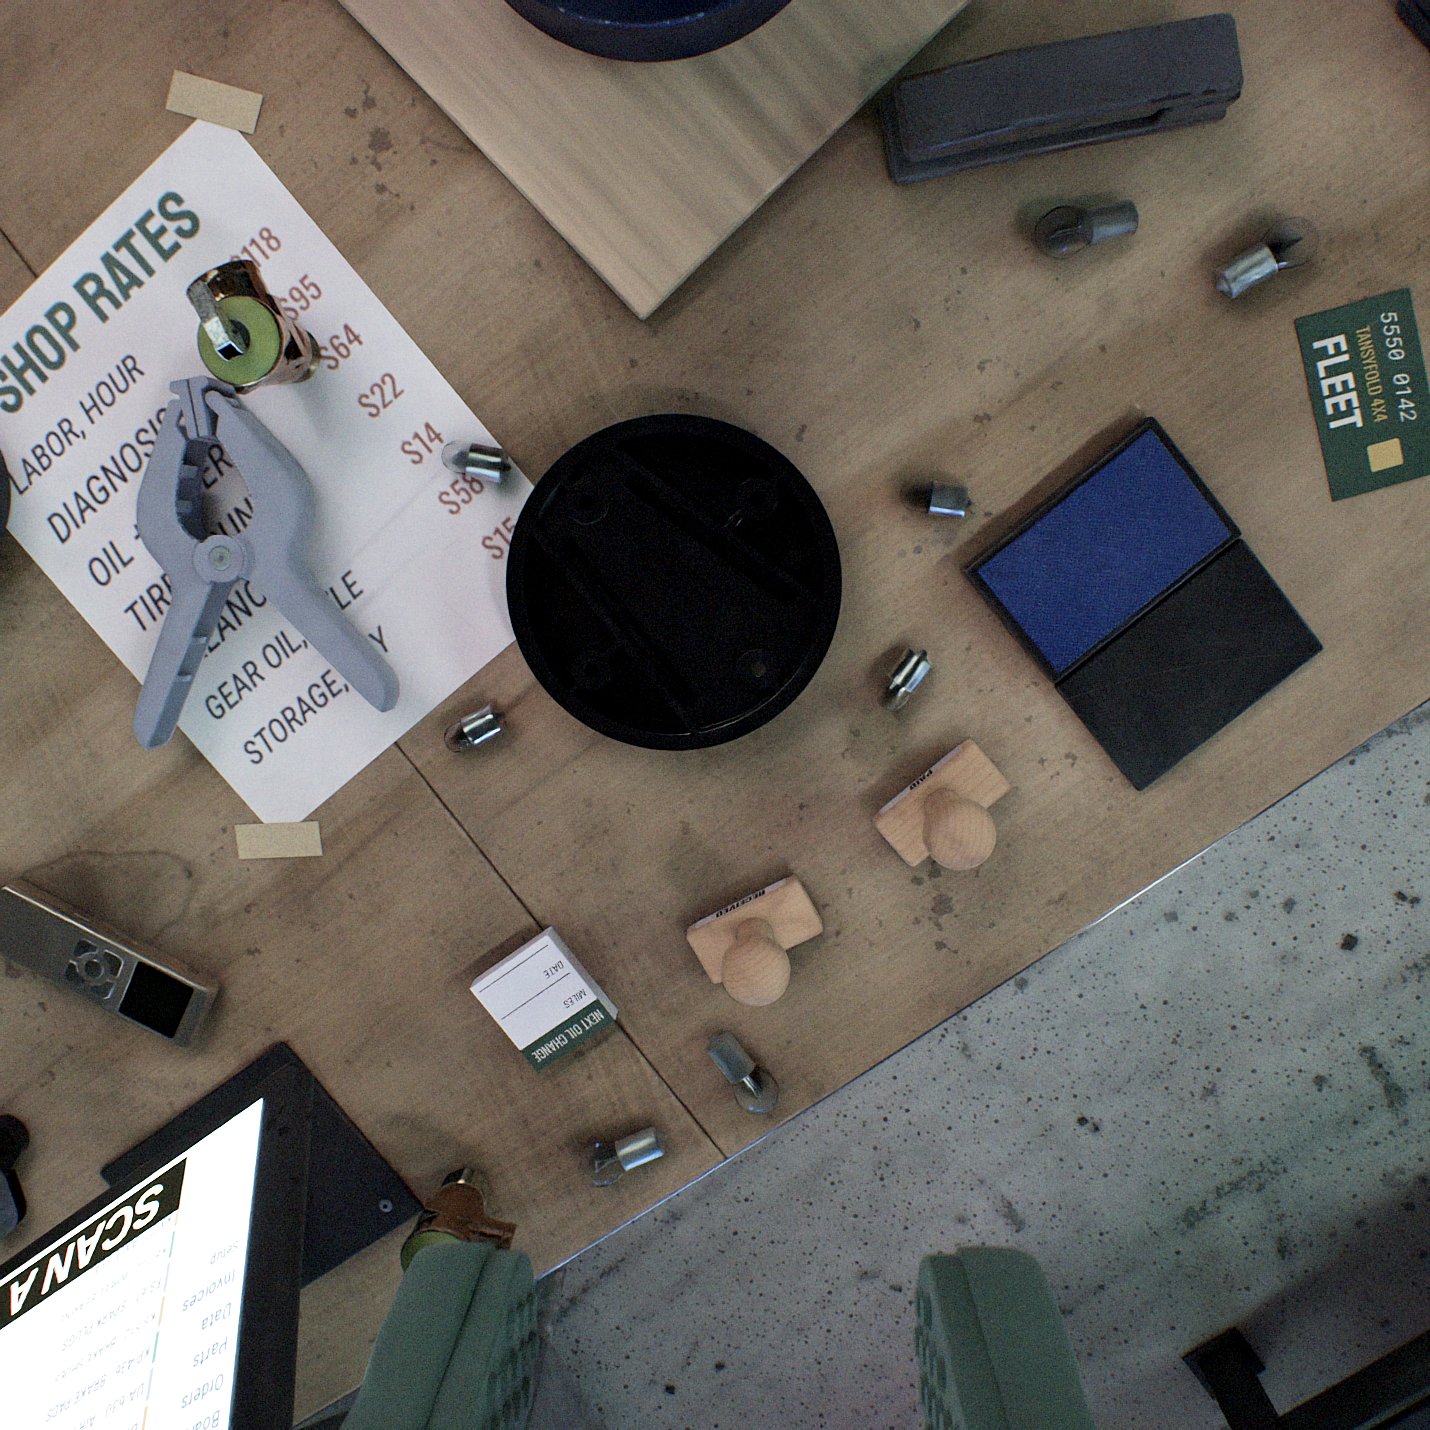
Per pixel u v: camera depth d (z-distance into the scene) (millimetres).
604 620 553
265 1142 487
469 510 574
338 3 533
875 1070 1642
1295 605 565
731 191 529
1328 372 543
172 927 624
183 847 615
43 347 569
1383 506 554
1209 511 545
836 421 559
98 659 598
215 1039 636
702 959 596
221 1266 447
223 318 482
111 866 619
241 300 495
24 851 620
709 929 592
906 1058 1636
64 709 604
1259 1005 1598
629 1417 1771
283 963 625
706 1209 1695
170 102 543
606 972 617
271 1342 407
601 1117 633
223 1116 519
